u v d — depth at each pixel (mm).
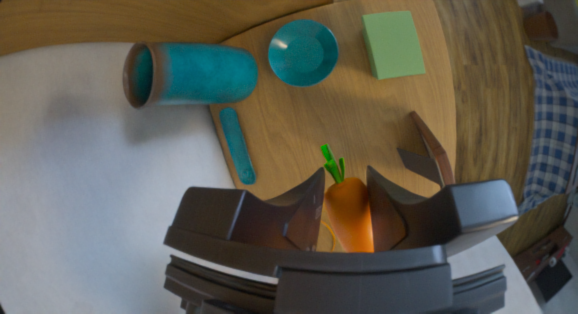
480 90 795
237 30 295
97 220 122
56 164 81
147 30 167
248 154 354
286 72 285
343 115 302
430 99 258
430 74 245
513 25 514
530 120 691
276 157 353
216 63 203
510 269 306
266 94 317
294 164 350
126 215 163
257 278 409
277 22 270
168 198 237
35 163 54
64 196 86
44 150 67
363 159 319
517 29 509
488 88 770
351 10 240
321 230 389
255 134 347
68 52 82
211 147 356
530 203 801
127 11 108
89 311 62
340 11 244
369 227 126
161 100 155
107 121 153
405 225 52
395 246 63
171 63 143
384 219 81
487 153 900
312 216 102
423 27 220
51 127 76
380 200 90
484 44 680
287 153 346
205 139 341
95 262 101
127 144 182
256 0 208
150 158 217
